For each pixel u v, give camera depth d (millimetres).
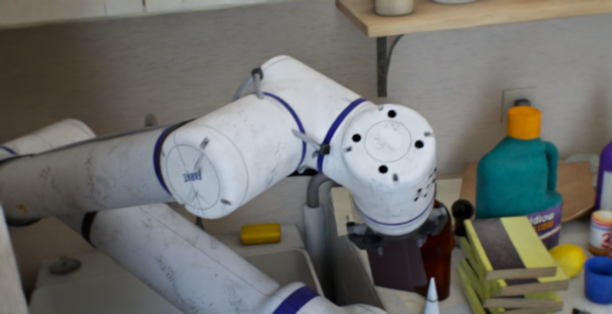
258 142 762
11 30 1517
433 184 871
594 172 1709
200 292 1082
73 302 1625
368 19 1423
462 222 1444
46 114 1598
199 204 764
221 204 746
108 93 1606
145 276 1129
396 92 1735
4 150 1184
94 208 941
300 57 1657
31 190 982
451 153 1828
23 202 1004
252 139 758
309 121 826
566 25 1752
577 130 1871
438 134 1800
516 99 1794
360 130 817
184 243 1117
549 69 1789
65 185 933
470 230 1281
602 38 1783
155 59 1597
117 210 1151
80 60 1567
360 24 1429
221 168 727
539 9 1430
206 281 1083
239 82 1653
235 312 1060
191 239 1124
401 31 1393
